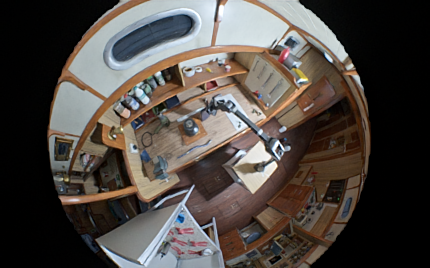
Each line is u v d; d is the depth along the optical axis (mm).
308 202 687
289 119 1572
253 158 970
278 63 455
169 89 697
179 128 868
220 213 1409
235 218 1373
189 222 637
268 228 771
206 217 1380
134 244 124
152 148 832
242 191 1532
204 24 215
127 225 318
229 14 163
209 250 497
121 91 316
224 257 558
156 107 949
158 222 374
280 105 694
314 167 1136
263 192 1516
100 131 445
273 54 549
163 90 695
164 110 928
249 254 501
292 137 1845
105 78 184
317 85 568
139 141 845
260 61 591
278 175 1604
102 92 224
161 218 432
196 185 1552
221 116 935
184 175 1593
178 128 891
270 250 481
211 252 510
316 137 1607
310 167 1220
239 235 954
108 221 537
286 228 597
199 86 1038
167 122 830
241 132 878
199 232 605
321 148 1100
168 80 730
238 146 1756
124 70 241
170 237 559
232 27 256
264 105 859
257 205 1441
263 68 604
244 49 444
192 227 621
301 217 568
